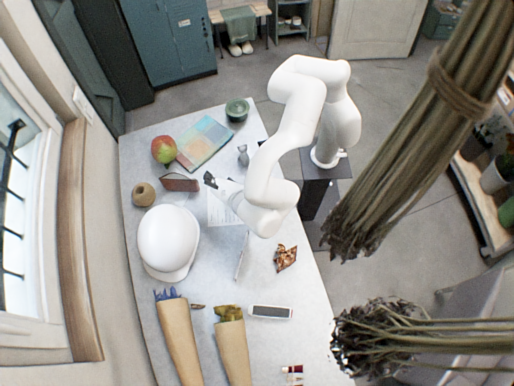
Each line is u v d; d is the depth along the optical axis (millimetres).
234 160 1090
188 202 1026
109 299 735
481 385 884
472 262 1636
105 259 801
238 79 2442
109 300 732
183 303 805
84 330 543
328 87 707
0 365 272
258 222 676
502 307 1312
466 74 86
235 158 1094
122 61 1879
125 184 1072
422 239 1754
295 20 2517
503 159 1417
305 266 911
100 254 778
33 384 290
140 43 1884
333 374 750
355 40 2297
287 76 647
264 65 2512
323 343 799
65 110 769
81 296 580
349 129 861
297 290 879
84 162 823
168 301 785
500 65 71
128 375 642
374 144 2094
